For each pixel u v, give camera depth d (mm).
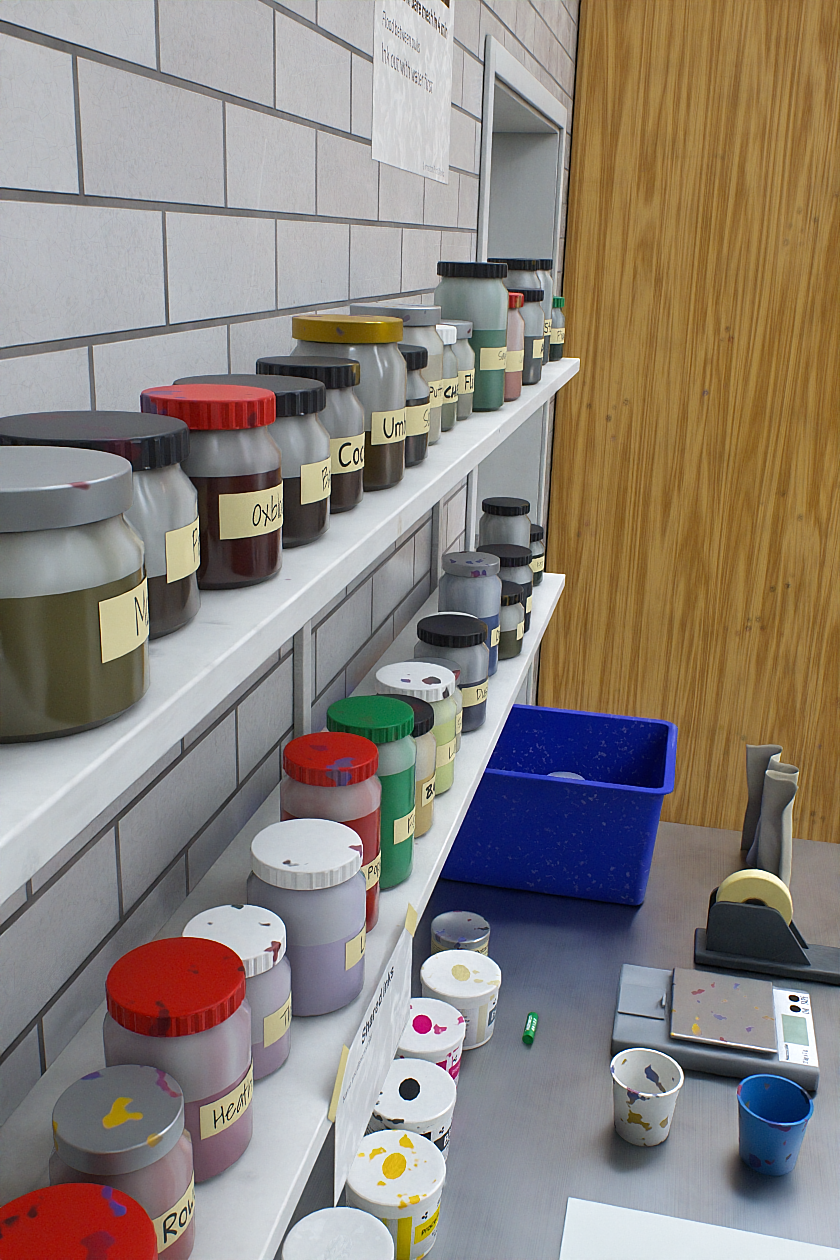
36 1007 776
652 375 3229
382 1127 1268
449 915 1699
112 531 415
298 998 818
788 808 1804
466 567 1428
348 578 672
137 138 798
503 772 1788
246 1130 697
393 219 1458
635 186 3100
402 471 847
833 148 2973
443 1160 1200
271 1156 702
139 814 903
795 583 3305
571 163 3119
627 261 3158
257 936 756
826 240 3037
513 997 1603
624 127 3065
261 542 589
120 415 538
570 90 3009
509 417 1208
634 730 2007
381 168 1385
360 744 912
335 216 1233
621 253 3156
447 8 1626
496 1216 1241
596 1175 1300
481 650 1302
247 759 1127
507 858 1848
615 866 1810
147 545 495
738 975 1667
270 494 588
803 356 3130
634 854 1795
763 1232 1232
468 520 2133
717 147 3031
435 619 1329
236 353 1005
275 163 1052
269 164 1038
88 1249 526
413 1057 1364
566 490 3372
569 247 3180
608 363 3245
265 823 1100
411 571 1743
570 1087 1435
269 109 1026
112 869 866
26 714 399
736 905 1662
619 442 3300
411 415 904
